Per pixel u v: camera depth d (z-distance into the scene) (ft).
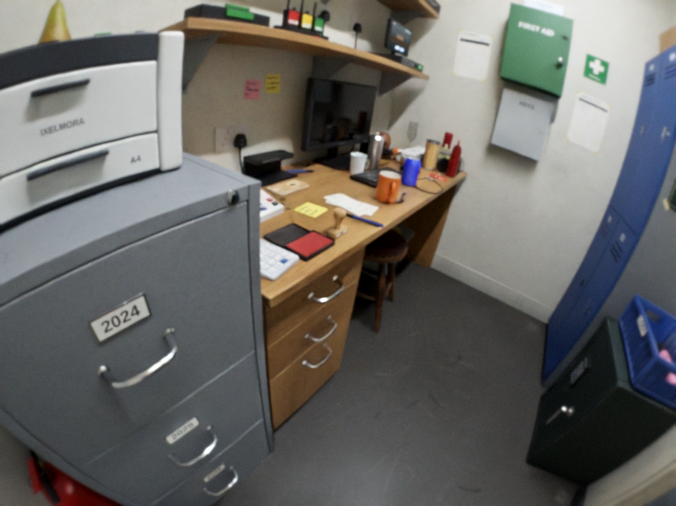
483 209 5.656
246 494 2.445
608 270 3.136
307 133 3.732
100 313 0.854
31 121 0.635
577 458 2.297
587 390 2.439
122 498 1.136
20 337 0.572
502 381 4.142
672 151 1.792
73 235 0.755
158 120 1.138
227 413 1.839
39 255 0.633
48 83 0.627
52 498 0.832
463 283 6.477
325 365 3.442
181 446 1.519
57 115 0.723
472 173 5.528
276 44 2.662
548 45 3.255
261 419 2.346
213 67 2.630
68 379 0.771
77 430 0.827
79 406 0.830
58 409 0.734
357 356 4.455
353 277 2.985
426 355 4.585
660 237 2.215
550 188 4.617
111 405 0.985
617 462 1.889
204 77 2.611
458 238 6.240
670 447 1.196
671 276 2.179
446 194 5.929
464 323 5.325
